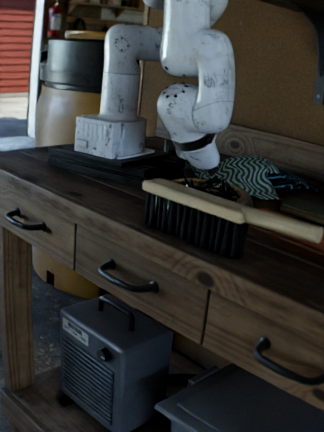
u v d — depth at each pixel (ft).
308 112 4.179
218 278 2.330
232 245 2.401
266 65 4.379
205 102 2.641
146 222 2.756
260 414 3.530
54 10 18.692
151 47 3.501
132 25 3.458
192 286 2.633
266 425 3.412
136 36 3.430
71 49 7.185
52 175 3.563
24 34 32.828
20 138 20.230
